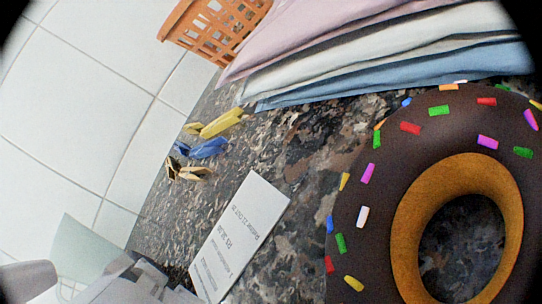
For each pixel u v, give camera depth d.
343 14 0.095
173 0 0.410
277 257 0.140
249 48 0.172
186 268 0.211
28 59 0.273
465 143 0.054
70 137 0.350
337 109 0.160
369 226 0.069
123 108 0.399
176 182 0.334
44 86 0.305
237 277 0.155
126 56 0.385
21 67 0.268
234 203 0.197
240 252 0.164
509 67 0.061
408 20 0.086
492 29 0.053
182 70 0.448
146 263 0.091
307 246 0.129
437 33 0.073
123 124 0.403
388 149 0.071
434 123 0.060
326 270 0.074
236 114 0.276
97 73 0.361
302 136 0.175
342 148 0.142
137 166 0.426
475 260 0.064
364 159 0.079
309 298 0.112
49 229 0.336
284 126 0.198
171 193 0.330
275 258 0.141
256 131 0.228
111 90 0.381
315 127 0.169
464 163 0.058
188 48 0.318
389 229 0.067
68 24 0.305
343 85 0.142
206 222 0.220
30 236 0.312
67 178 0.355
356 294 0.060
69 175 0.356
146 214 0.386
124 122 0.403
